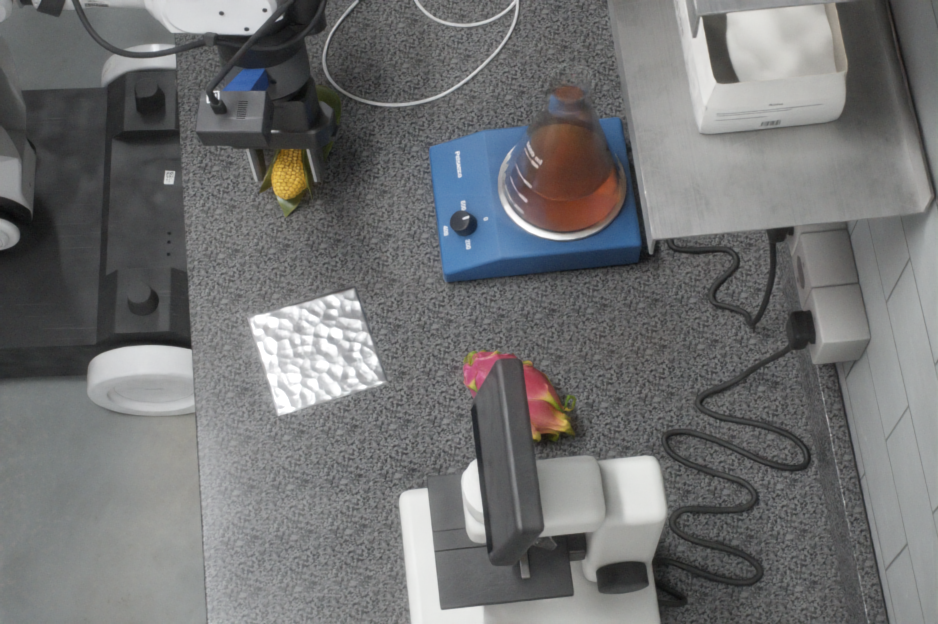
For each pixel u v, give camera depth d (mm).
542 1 2079
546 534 1560
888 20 1476
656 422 1876
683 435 1870
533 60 2048
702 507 1832
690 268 1945
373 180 1989
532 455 1412
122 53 1726
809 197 1444
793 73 1451
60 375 2816
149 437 2820
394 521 1835
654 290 1935
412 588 1759
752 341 1911
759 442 1866
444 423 1877
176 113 2807
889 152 1460
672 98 1481
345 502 1844
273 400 1888
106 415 2835
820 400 1809
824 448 1814
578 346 1910
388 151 2003
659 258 1950
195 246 1959
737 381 1880
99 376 2676
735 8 1118
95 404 2842
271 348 1911
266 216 1972
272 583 1811
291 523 1835
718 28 1469
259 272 1946
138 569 2736
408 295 1934
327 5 2079
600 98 2028
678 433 1865
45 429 2826
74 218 2783
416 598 1754
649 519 1561
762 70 1451
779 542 1824
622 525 1563
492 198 1915
